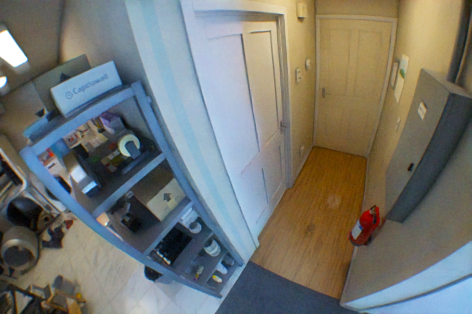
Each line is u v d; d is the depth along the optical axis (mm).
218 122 822
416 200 598
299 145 2262
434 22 559
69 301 976
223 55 841
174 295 1303
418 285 444
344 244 1618
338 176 2407
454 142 402
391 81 1632
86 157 673
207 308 1221
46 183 269
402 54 1232
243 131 1180
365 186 2148
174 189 773
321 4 1682
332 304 1166
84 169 429
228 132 1018
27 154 218
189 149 714
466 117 344
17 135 1542
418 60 834
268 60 1249
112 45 481
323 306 1167
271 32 1161
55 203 1954
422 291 458
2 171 1091
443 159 452
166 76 536
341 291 1245
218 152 891
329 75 2210
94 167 601
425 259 401
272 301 1263
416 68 873
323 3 1664
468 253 256
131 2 340
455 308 427
